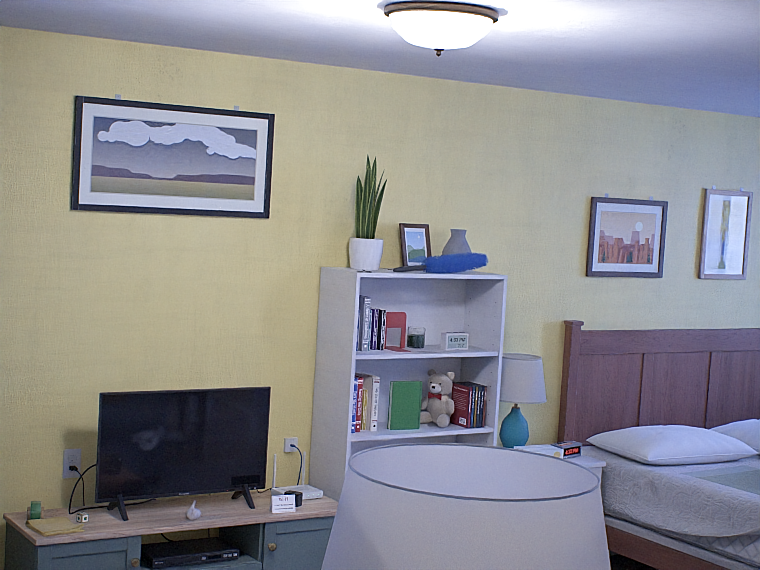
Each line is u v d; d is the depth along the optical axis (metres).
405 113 5.776
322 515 5.195
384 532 1.339
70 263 4.996
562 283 6.372
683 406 6.846
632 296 6.638
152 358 5.219
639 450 6.054
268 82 5.389
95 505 5.075
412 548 1.318
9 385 4.910
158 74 5.121
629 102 6.503
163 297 5.221
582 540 1.353
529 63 4.970
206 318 5.334
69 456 5.059
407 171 5.810
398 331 5.828
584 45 4.299
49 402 5.002
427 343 5.922
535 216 6.239
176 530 4.847
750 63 4.529
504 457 1.584
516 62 4.962
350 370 5.380
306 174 5.529
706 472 5.999
